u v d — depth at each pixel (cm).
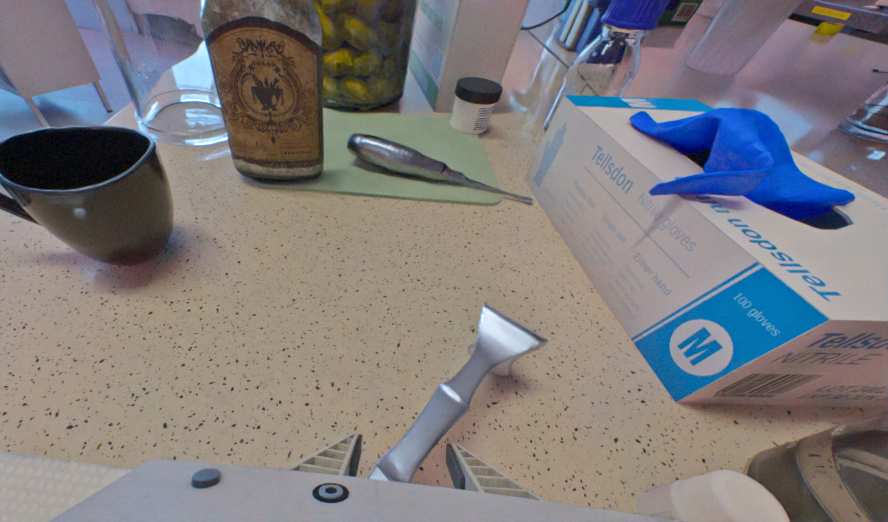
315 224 31.1
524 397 21.4
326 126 43.7
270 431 18.8
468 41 44.6
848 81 71.6
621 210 26.2
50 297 23.5
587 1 73.3
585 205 29.8
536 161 37.1
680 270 21.8
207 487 7.8
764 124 22.7
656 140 27.4
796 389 21.0
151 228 23.3
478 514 7.5
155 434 18.3
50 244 26.7
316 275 26.8
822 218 25.7
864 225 20.9
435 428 15.6
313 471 11.7
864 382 20.5
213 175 34.9
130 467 17.2
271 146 31.0
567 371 22.9
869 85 70.3
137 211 21.8
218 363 21.2
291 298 25.1
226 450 18.0
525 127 49.2
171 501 7.3
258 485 8.0
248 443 18.3
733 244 19.2
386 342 23.2
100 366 20.5
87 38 319.6
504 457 18.9
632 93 61.6
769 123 22.7
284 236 29.6
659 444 20.3
